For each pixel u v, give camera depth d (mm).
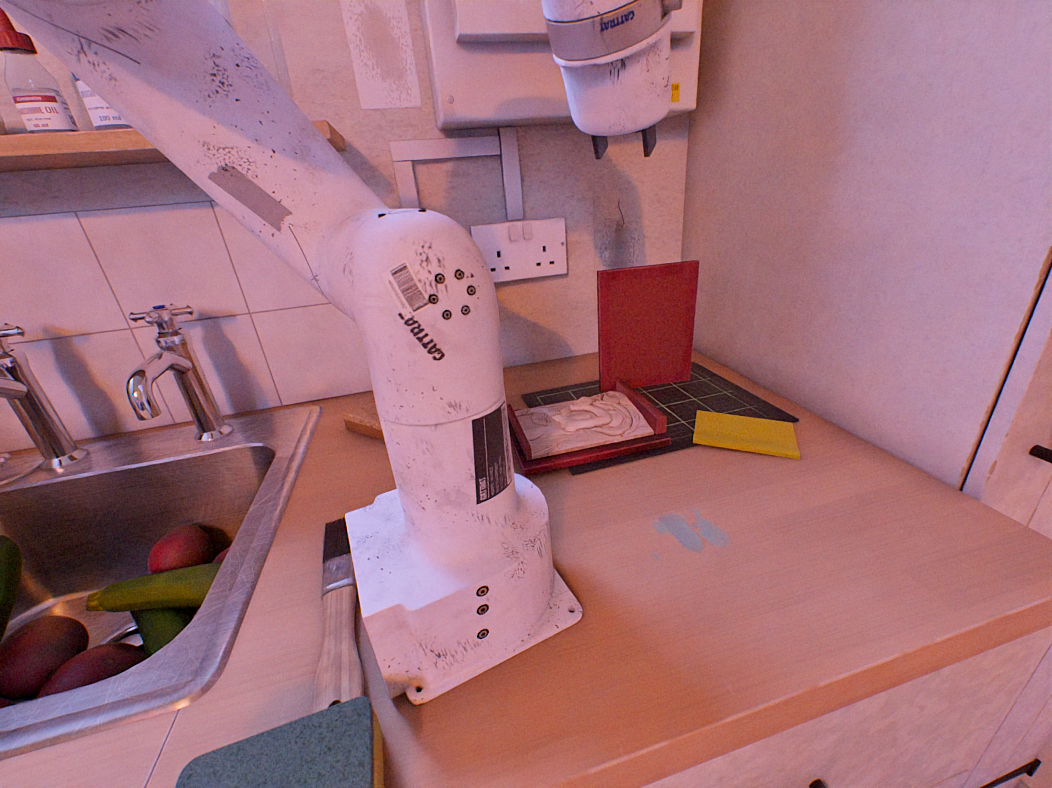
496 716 270
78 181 550
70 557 590
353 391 734
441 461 257
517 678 290
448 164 648
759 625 310
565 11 257
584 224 734
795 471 463
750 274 639
